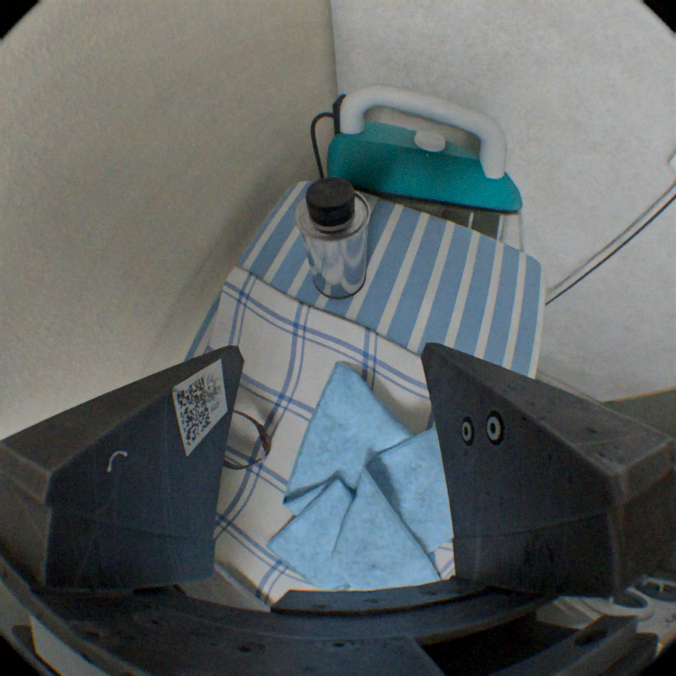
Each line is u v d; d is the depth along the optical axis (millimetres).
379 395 256
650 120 120
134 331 240
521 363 256
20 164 65
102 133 115
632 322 473
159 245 231
